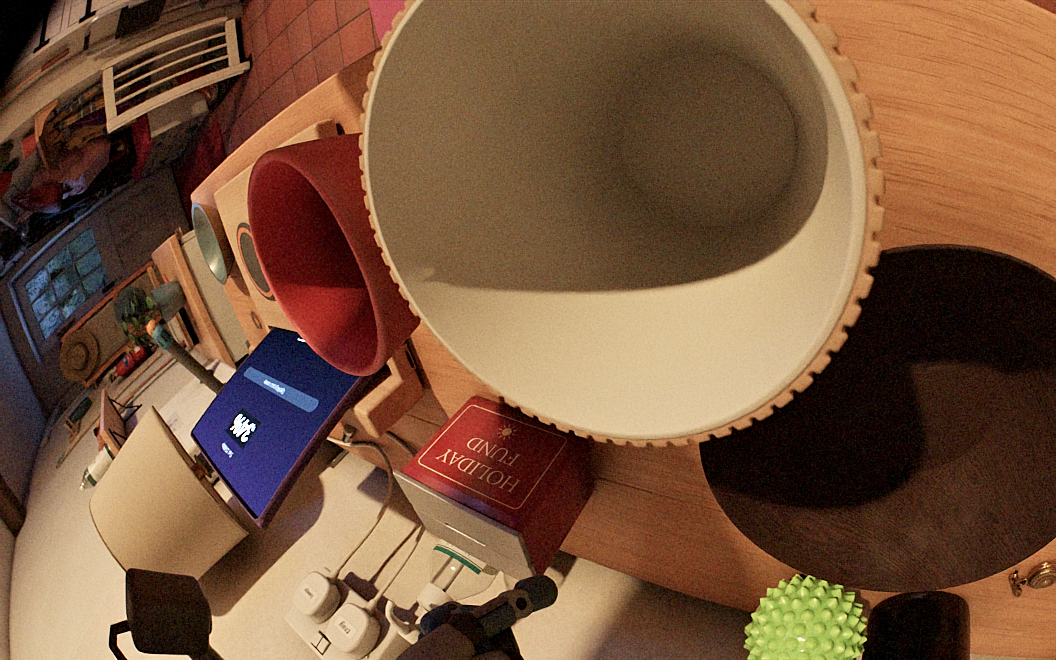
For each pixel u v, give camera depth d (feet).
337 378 0.984
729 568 1.044
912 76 0.305
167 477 0.978
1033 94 0.231
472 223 0.348
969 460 0.545
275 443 0.874
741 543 0.953
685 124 0.452
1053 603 0.624
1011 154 0.294
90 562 1.188
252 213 0.441
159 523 0.922
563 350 0.368
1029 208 0.317
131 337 1.957
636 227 0.499
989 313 0.400
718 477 0.610
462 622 0.524
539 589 0.629
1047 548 0.561
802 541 0.664
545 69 0.305
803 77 0.166
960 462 0.559
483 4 0.179
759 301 0.321
